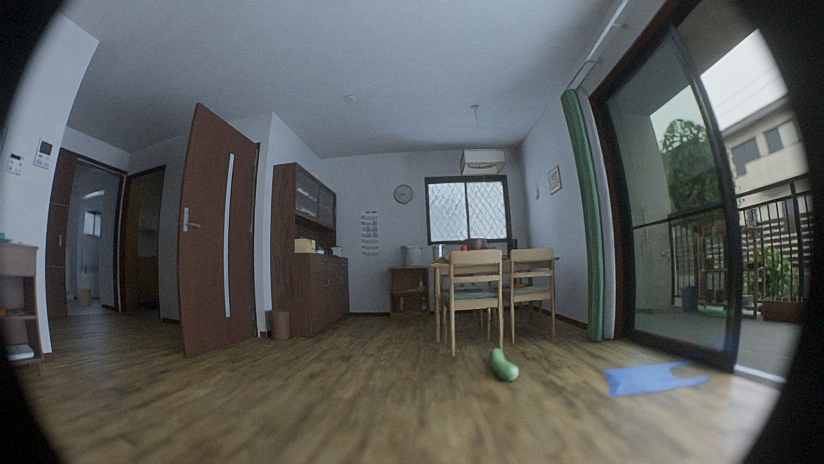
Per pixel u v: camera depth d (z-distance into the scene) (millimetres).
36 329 713
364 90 2865
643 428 700
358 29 1948
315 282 3120
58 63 851
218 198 2366
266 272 2944
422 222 4504
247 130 3074
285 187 3109
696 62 1583
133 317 2864
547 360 1797
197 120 1991
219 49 1865
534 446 830
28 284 752
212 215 2278
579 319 2599
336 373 1838
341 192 4659
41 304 897
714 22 1024
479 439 954
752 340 892
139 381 1143
